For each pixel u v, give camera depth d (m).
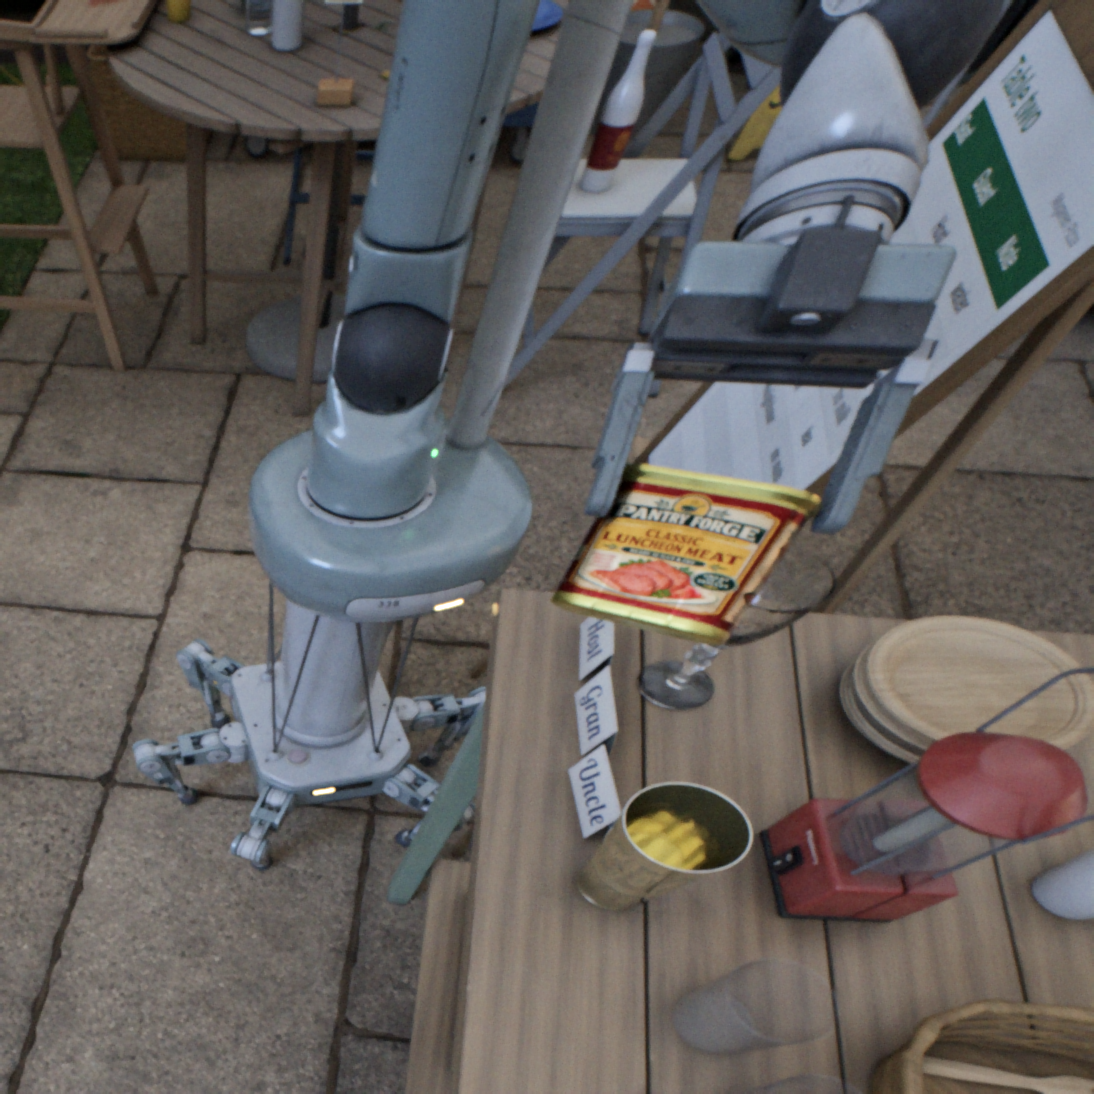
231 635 1.994
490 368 0.930
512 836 0.740
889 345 0.365
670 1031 0.655
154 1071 1.533
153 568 2.106
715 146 1.736
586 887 0.698
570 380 2.352
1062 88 0.705
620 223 1.923
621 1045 0.652
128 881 1.712
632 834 0.680
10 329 2.597
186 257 2.727
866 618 0.829
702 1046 0.649
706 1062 0.643
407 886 1.560
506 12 0.563
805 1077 0.635
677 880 0.602
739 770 0.758
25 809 1.803
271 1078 1.517
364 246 0.730
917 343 0.363
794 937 0.685
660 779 0.758
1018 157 0.729
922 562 1.988
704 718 0.785
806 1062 0.640
